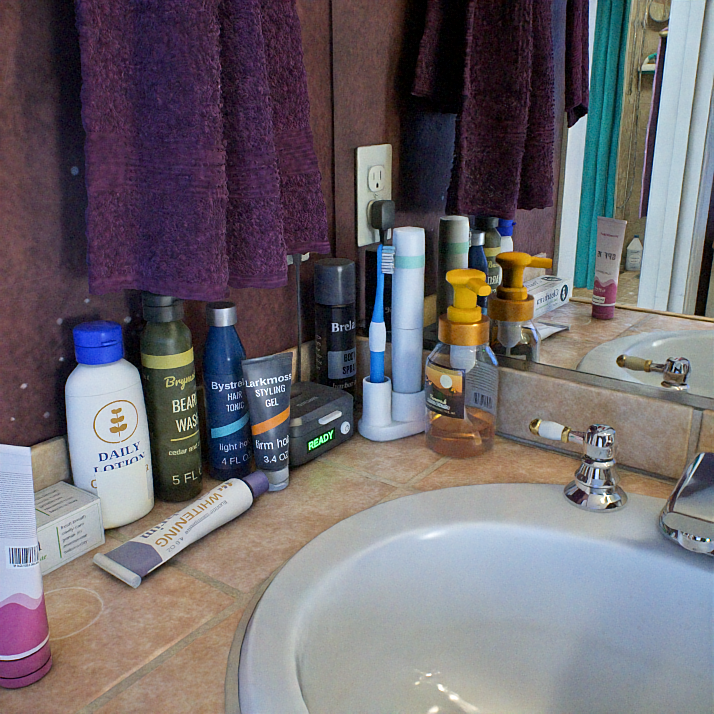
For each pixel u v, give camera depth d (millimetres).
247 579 589
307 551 593
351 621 588
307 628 533
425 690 617
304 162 716
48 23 588
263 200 636
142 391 656
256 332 832
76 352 618
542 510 649
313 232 743
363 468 761
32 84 586
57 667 501
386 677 606
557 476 742
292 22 672
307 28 810
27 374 627
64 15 597
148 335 654
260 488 684
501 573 637
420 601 631
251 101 605
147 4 553
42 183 607
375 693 594
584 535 615
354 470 760
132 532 653
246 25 589
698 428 706
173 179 575
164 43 552
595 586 615
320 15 822
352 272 843
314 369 903
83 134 627
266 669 473
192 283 583
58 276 633
